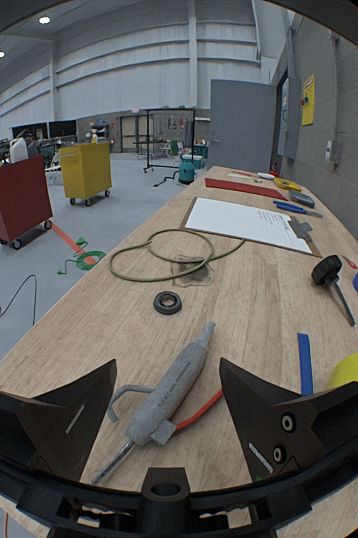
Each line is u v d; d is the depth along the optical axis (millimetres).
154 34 5547
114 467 95
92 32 6013
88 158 2600
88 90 8701
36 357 180
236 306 240
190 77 6384
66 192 2935
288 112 1084
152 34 5570
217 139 2872
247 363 176
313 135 824
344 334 182
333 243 386
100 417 84
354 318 199
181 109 3854
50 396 65
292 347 184
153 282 279
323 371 151
